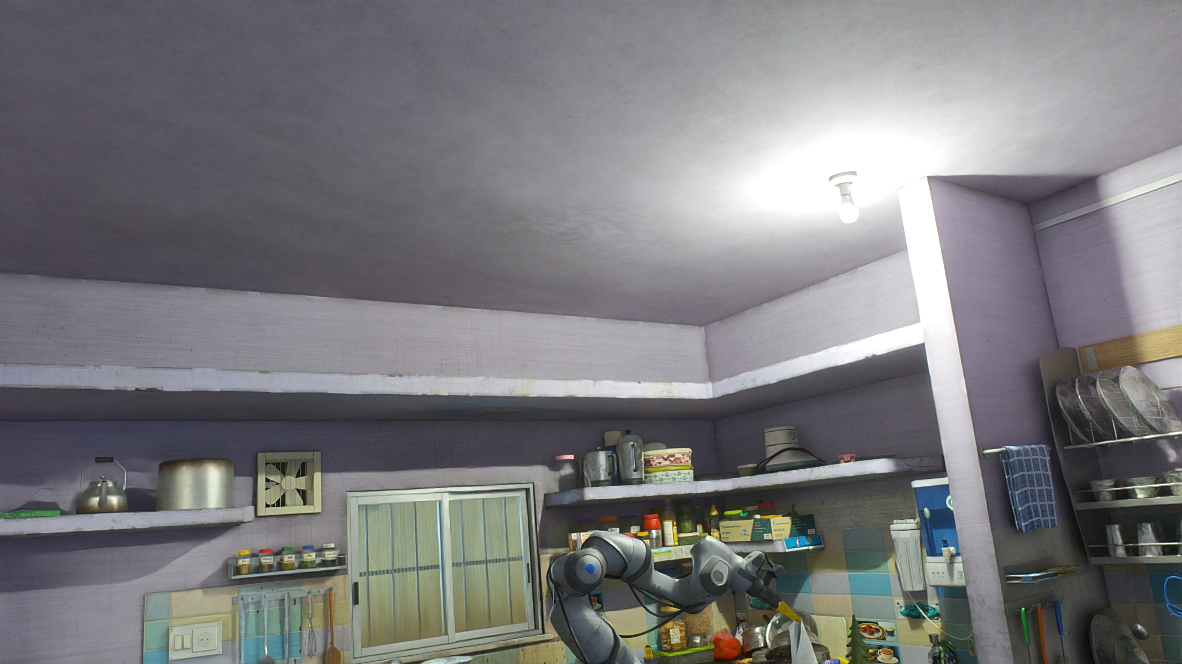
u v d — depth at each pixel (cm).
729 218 298.8
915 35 189.0
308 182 239.8
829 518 383.0
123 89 183.5
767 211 294.9
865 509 365.8
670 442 436.0
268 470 325.5
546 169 245.0
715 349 458.5
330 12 163.4
